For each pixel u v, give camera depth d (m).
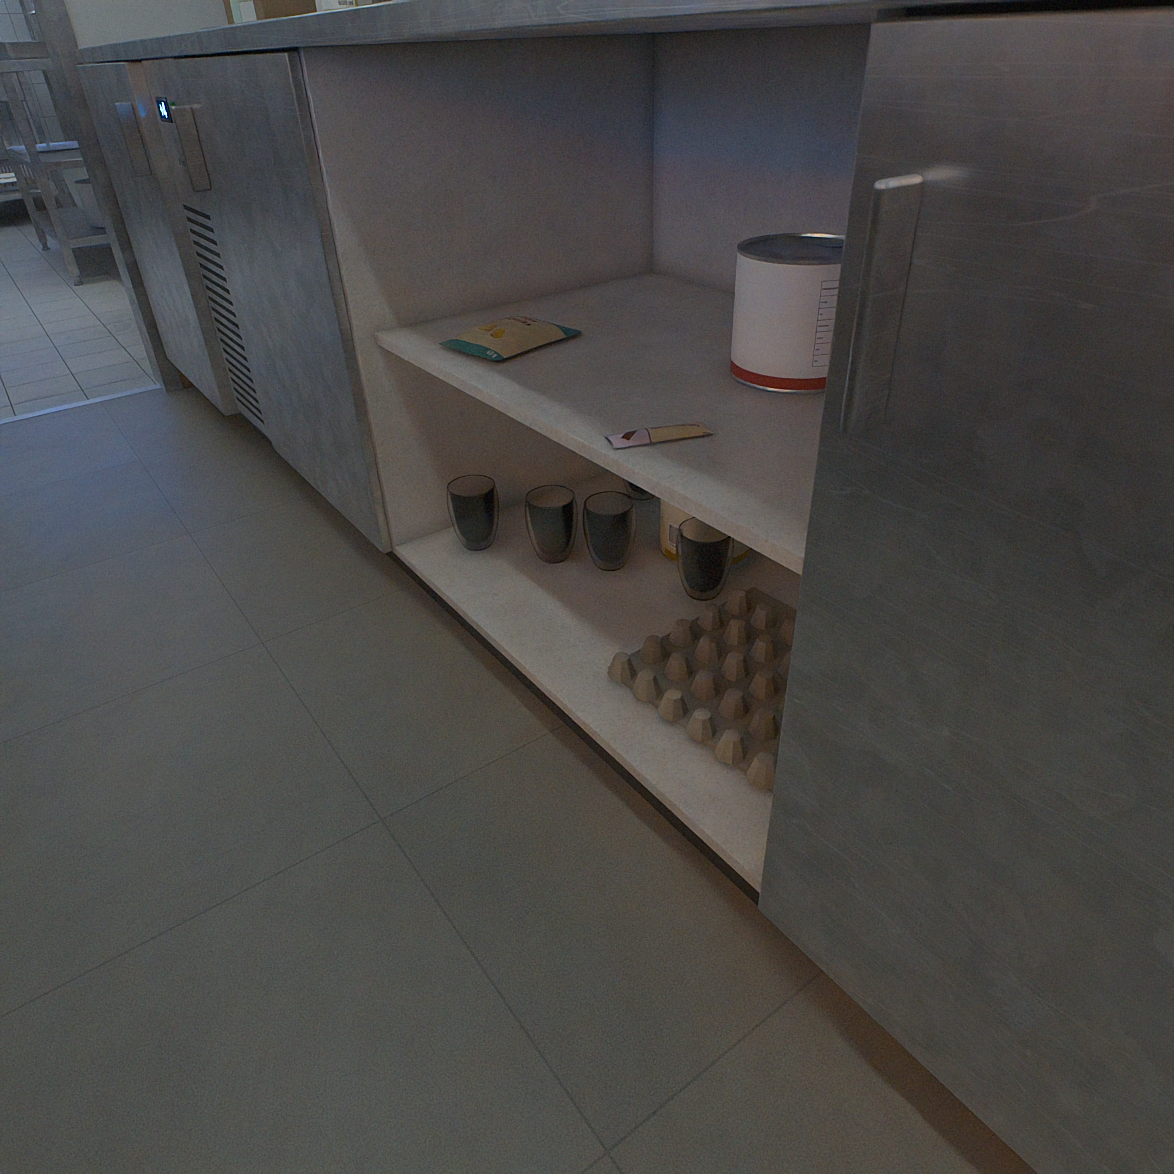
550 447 1.566
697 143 1.333
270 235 1.353
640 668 1.133
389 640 1.442
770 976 0.903
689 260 1.441
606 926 0.961
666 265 1.493
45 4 2.010
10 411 2.473
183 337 2.142
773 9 0.448
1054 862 0.521
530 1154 0.765
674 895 0.993
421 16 0.729
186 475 2.043
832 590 0.597
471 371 1.095
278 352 1.558
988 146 0.403
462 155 1.227
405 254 1.242
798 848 0.745
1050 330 0.410
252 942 0.959
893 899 0.662
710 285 1.421
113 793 1.163
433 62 1.147
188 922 0.984
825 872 0.724
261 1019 0.882
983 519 0.477
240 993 0.907
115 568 1.680
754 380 1.000
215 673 1.382
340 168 1.136
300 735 1.249
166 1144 0.782
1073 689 0.468
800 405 0.954
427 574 1.377
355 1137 0.782
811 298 0.922
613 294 1.401
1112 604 0.433
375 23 0.798
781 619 1.216
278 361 1.580
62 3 2.027
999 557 0.477
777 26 1.048
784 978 0.900
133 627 1.503
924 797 0.594
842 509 0.562
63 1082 0.833
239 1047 0.857
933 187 0.432
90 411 2.446
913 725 0.578
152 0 2.133
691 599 1.289
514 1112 0.796
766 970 0.909
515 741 1.222
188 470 2.068
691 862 1.032
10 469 2.115
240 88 1.226
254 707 1.306
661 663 1.141
